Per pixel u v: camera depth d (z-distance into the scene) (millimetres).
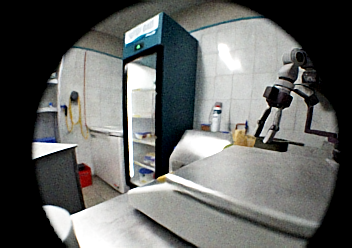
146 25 1103
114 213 200
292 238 86
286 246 88
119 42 2222
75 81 1810
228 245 117
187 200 138
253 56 1191
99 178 2186
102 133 1844
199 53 1496
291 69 252
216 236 124
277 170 173
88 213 191
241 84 1304
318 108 967
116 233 163
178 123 1431
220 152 258
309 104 281
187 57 1362
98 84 2108
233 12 1194
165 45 1091
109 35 2037
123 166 1670
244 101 1317
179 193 145
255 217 95
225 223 116
